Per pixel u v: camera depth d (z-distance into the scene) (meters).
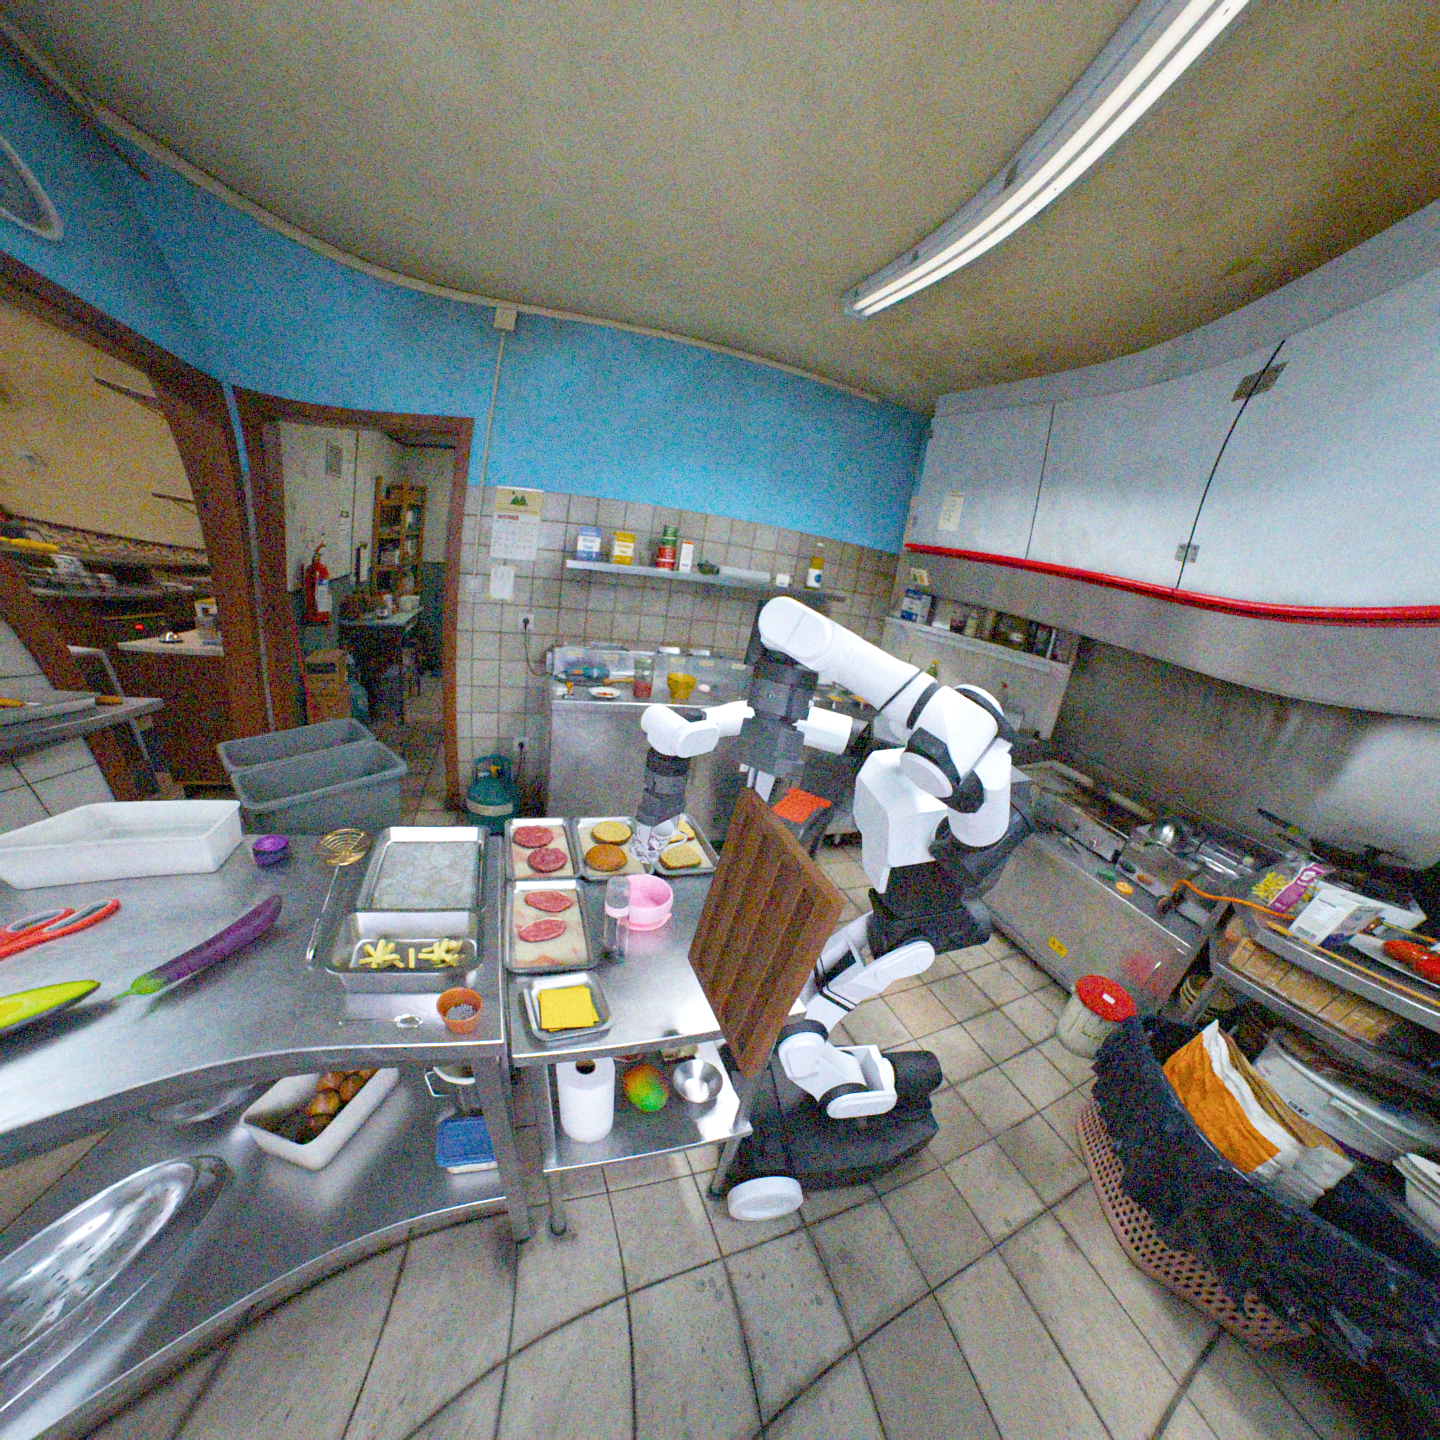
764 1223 1.146
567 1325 0.898
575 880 1.129
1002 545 2.237
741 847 0.744
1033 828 0.782
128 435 3.699
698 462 2.667
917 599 3.179
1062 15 0.849
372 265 1.763
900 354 2.134
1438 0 0.897
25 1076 0.524
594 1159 0.925
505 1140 0.820
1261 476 1.246
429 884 0.975
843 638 0.649
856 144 1.025
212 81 1.324
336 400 1.909
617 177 1.211
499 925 0.924
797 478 2.889
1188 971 1.726
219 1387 0.840
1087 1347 1.009
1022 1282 1.070
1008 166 1.010
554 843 1.279
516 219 1.423
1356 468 1.115
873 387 2.685
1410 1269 0.898
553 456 2.400
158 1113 0.895
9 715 0.994
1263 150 1.009
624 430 2.469
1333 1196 1.017
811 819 2.448
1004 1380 0.941
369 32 1.080
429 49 1.060
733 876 0.760
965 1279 1.058
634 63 0.970
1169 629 1.563
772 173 1.128
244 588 2.001
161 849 0.773
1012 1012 2.031
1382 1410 1.102
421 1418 0.811
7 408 3.547
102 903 0.717
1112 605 1.766
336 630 3.350
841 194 1.157
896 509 3.183
